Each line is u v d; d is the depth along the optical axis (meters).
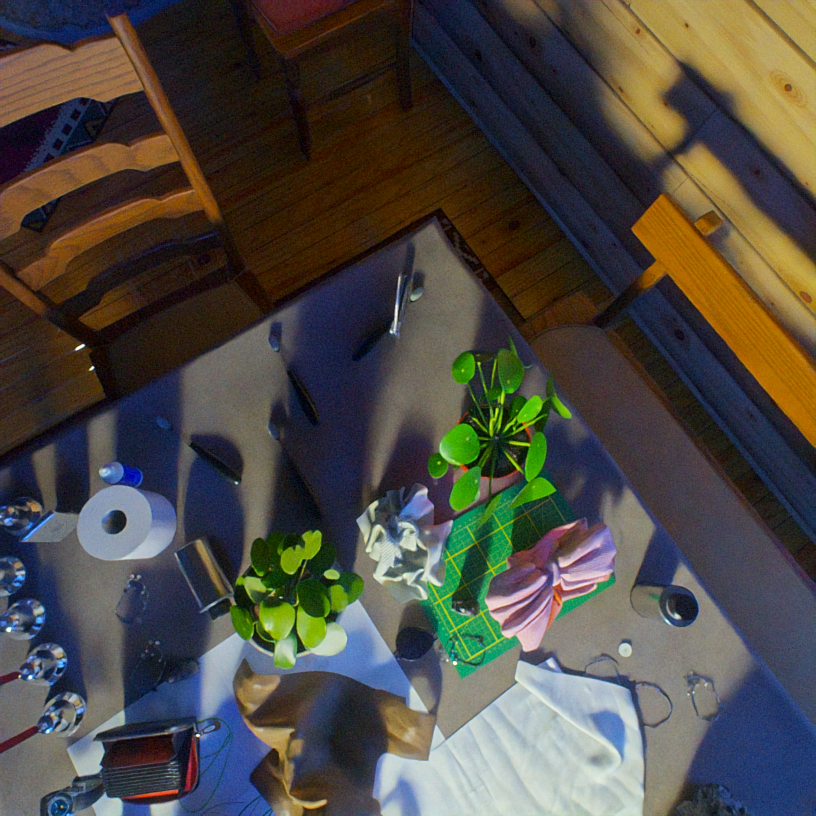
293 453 0.954
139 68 0.881
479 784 0.830
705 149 1.262
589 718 0.849
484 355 0.802
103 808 0.817
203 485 0.938
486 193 1.965
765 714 0.860
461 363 0.787
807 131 1.054
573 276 1.888
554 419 0.973
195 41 2.112
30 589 0.892
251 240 1.903
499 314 1.016
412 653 0.858
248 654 0.872
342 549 0.915
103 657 0.868
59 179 0.973
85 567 0.901
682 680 0.872
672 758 0.844
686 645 0.885
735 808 0.777
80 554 0.906
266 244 1.902
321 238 1.908
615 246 1.740
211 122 2.022
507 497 0.937
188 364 0.982
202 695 0.856
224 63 2.089
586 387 1.266
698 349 1.660
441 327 1.016
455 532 0.922
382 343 1.007
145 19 2.130
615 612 0.896
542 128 1.715
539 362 0.992
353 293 1.028
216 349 0.990
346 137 2.015
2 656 0.866
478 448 0.769
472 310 1.023
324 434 0.963
